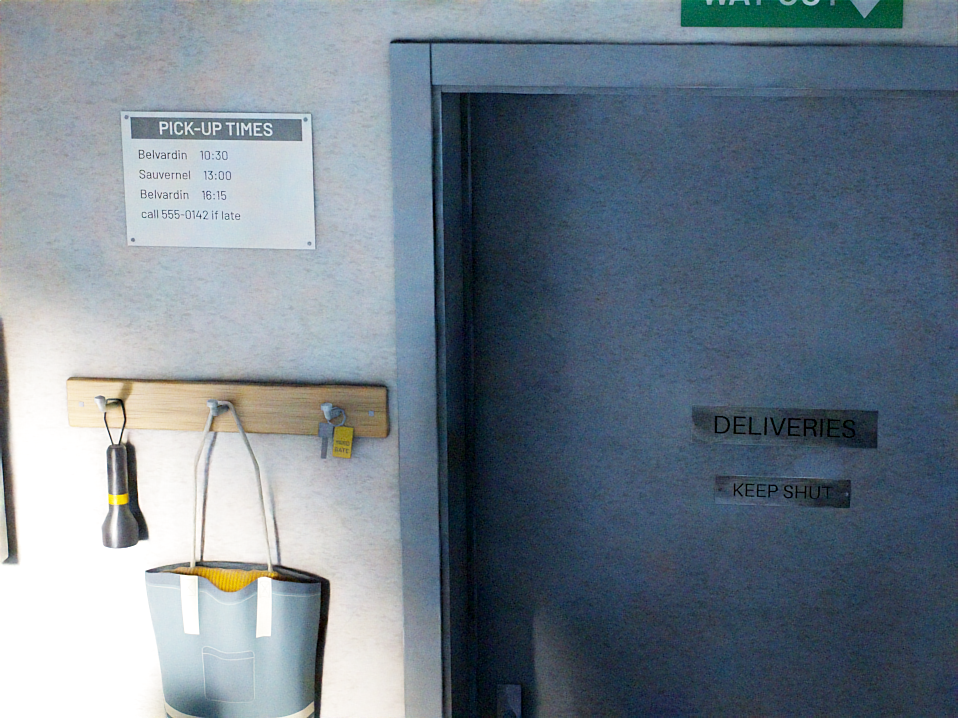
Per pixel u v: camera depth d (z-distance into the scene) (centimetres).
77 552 381.2
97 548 380.5
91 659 386.0
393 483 369.5
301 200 359.2
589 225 374.9
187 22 354.9
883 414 375.7
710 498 383.9
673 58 343.8
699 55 343.1
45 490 379.2
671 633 391.2
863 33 339.8
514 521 390.3
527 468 387.5
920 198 365.6
